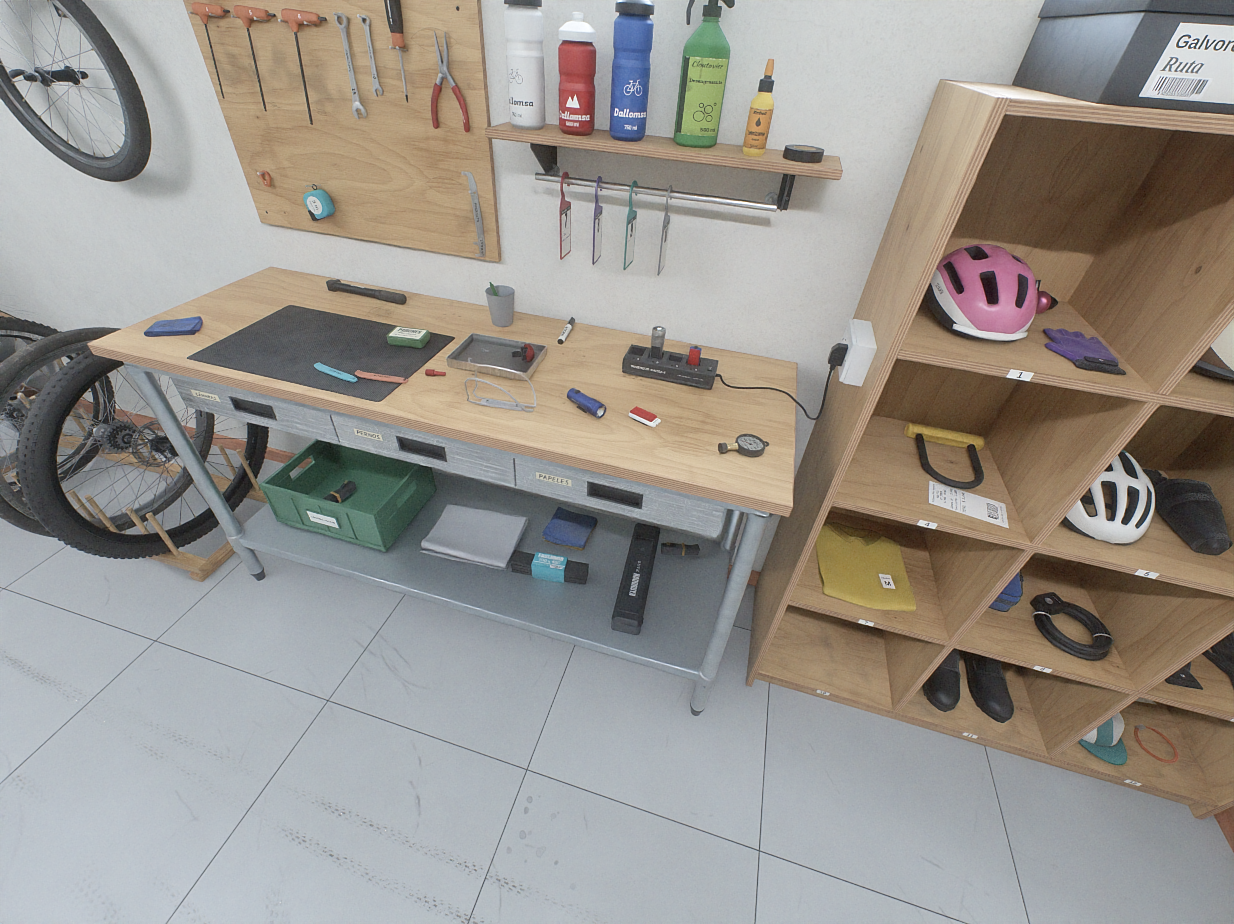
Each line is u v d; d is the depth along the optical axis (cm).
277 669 156.8
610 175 122.5
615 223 128.7
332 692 152.5
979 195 103.8
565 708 152.8
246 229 160.1
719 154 101.9
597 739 146.7
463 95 119.4
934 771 145.5
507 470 117.2
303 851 123.7
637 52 97.8
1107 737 143.4
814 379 138.6
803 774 142.9
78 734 140.3
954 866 128.9
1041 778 145.7
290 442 218.0
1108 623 131.8
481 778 137.6
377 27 116.0
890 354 89.9
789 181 103.3
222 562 184.4
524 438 104.1
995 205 104.1
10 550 184.0
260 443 201.5
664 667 142.6
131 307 195.4
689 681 161.3
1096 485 105.3
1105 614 133.3
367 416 110.3
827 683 154.1
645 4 93.7
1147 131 92.1
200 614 169.3
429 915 116.3
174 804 129.4
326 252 157.1
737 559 110.0
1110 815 139.6
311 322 135.8
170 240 171.0
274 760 138.1
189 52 132.6
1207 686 121.7
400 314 143.0
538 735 146.7
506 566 162.0
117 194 165.7
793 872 126.1
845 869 127.1
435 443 118.4
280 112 133.5
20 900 114.5
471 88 118.0
